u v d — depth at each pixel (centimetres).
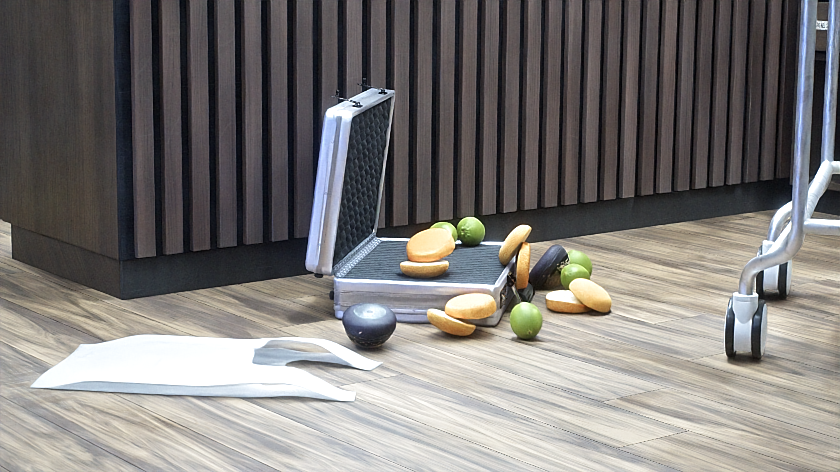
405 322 334.2
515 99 403.7
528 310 319.9
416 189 390.4
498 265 350.9
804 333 328.5
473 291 330.1
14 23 377.8
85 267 363.2
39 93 371.5
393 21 380.1
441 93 390.4
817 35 450.5
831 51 353.7
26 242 385.0
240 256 366.8
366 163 356.0
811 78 285.4
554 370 300.4
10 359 304.6
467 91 394.8
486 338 322.6
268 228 369.8
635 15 422.8
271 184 367.0
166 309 343.7
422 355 309.8
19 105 380.1
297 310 343.8
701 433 264.7
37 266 381.7
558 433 264.1
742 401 282.3
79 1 352.5
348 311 313.6
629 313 343.7
